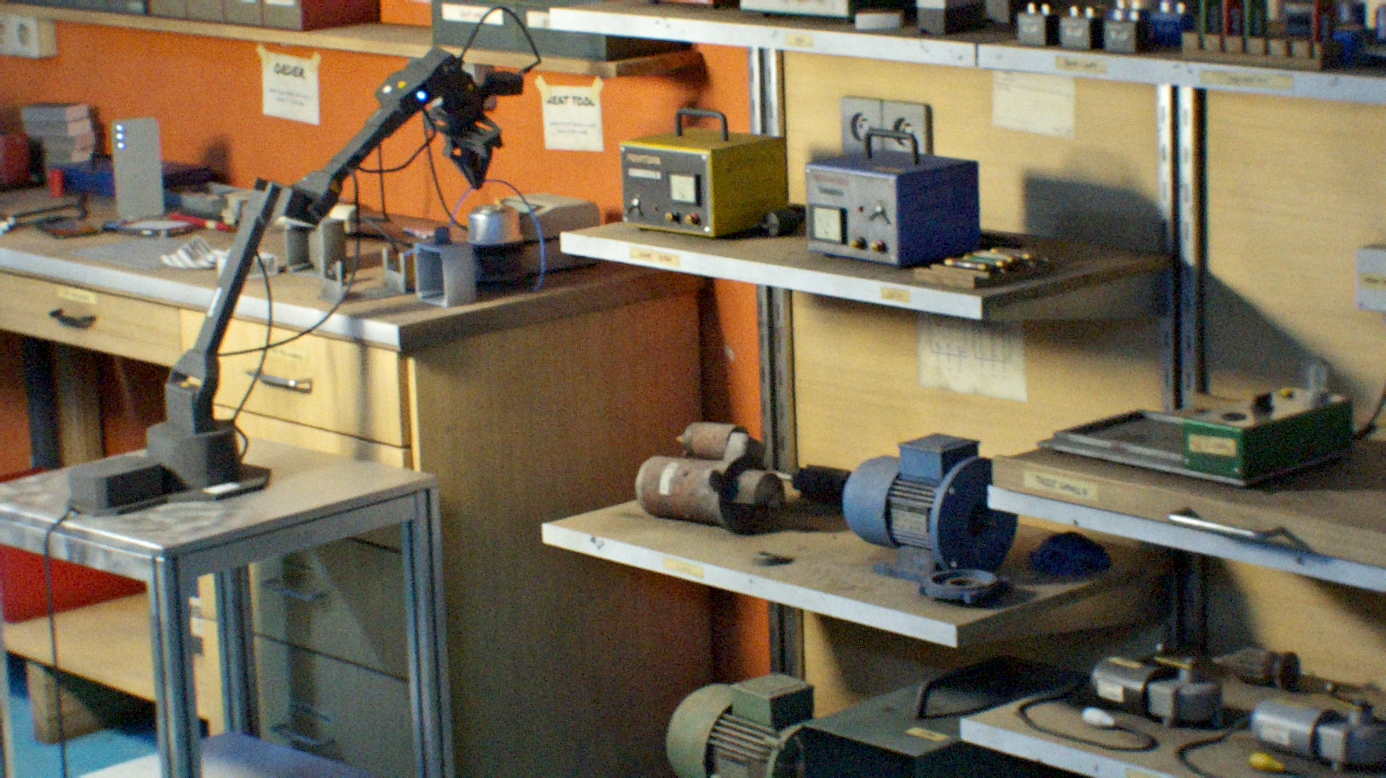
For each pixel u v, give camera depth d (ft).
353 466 16.507
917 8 15.177
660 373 17.615
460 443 16.800
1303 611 15.117
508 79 16.843
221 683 17.531
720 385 17.810
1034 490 14.348
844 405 17.006
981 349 16.263
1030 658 16.371
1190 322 15.239
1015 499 14.487
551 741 17.438
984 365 16.266
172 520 15.642
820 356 17.071
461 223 19.147
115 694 20.097
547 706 17.390
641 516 16.573
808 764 15.374
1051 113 15.695
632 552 16.056
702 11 15.803
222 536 15.415
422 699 16.439
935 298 14.630
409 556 16.322
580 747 17.574
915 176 15.032
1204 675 14.549
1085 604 15.210
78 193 20.477
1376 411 14.443
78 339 18.602
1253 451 13.758
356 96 19.651
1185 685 14.414
